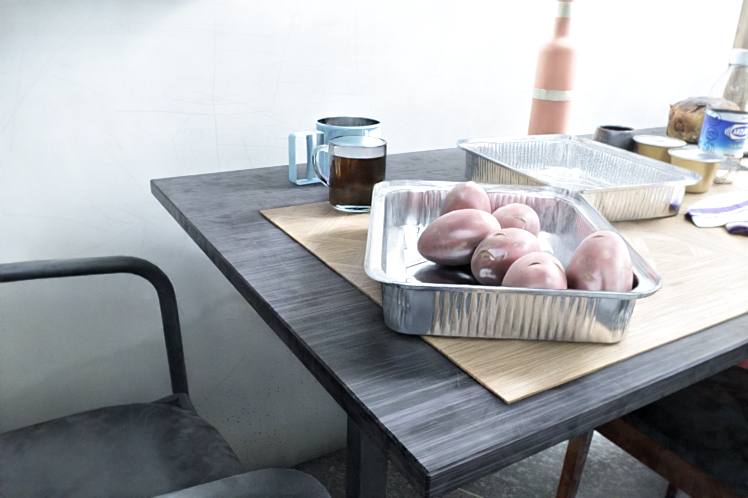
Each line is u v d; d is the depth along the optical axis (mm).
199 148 1068
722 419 888
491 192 790
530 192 791
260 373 1290
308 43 1105
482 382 480
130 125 997
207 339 1200
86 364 1092
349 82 1172
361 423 458
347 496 1002
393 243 747
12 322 1004
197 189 943
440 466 394
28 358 1036
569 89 1124
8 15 864
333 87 1159
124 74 968
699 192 1005
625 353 526
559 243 766
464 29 1265
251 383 1287
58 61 915
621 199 832
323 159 990
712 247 775
